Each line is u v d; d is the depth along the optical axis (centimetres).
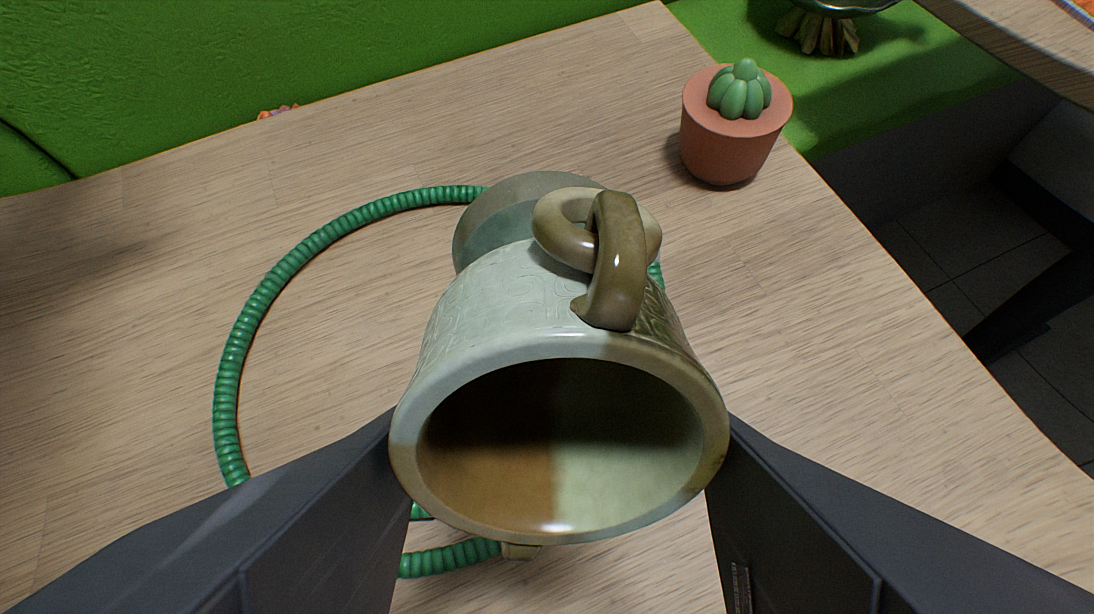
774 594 8.9
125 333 37.2
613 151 43.7
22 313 38.3
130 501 31.6
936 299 119.9
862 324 35.6
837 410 32.9
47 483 32.4
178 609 5.6
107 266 40.0
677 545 29.6
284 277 37.9
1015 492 30.2
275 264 39.5
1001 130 115.7
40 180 78.3
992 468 30.8
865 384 33.6
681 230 39.7
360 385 34.7
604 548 29.7
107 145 78.1
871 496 8.2
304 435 33.3
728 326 35.8
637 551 29.6
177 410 34.3
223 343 36.5
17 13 64.5
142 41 69.9
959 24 52.8
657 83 47.3
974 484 30.5
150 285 39.0
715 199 41.0
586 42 50.3
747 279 37.5
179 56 73.1
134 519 31.1
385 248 39.9
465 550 28.7
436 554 28.7
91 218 42.3
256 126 46.5
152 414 34.2
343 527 9.0
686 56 48.9
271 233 40.9
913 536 7.1
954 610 5.7
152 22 68.8
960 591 6.0
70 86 70.8
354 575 9.4
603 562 29.4
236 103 81.8
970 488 30.4
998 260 124.2
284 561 7.2
